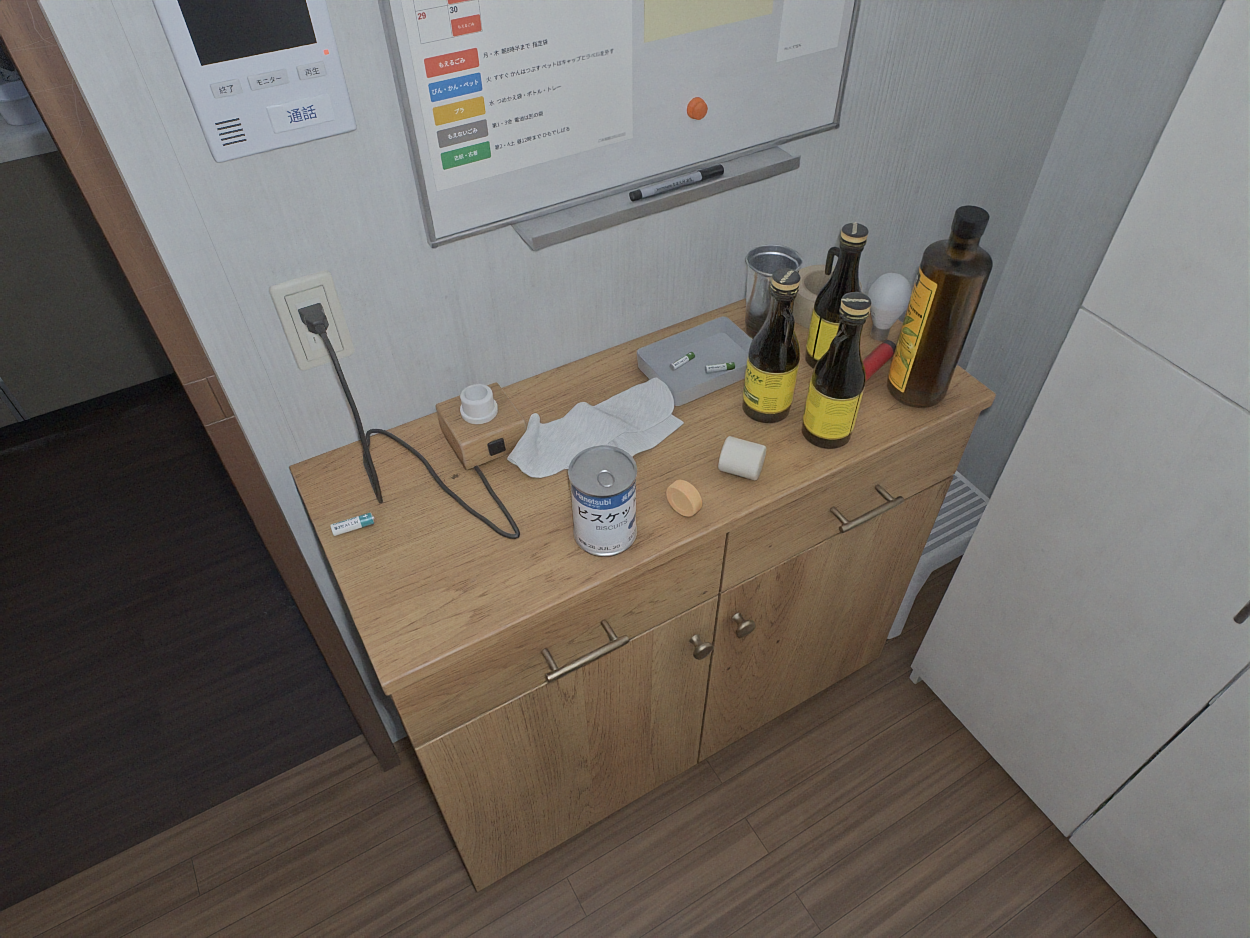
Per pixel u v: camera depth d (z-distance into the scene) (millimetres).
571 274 1145
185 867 1518
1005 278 1716
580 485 926
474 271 1062
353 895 1486
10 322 2037
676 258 1226
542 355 1214
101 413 2330
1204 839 1215
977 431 1948
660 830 1562
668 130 1061
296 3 753
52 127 699
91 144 721
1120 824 1356
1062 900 1479
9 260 1951
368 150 896
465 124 919
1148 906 1371
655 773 1491
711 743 1540
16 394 2153
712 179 1103
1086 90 1425
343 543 1007
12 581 1946
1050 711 1400
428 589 962
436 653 905
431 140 911
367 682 1504
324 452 1124
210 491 2134
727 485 1070
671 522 1028
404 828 1565
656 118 1040
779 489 1065
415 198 958
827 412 1067
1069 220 1543
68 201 1935
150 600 1910
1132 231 969
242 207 867
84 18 704
